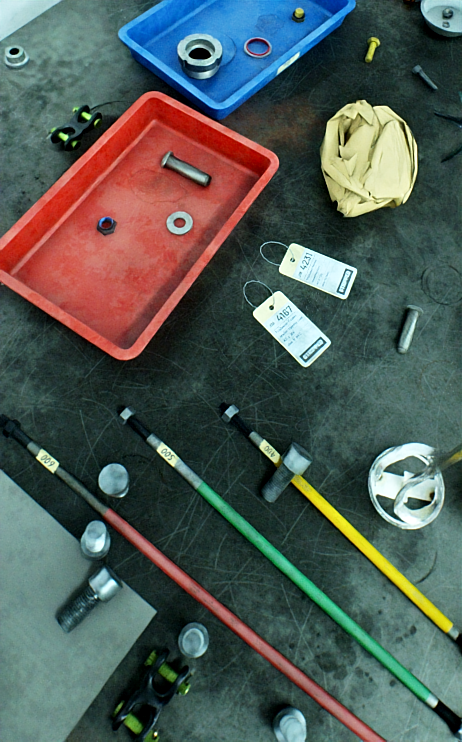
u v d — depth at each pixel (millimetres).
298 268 930
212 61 1079
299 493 764
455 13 1255
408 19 1253
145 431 774
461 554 742
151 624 676
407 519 723
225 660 664
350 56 1181
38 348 832
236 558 719
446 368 868
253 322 880
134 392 813
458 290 935
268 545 717
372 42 1186
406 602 709
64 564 697
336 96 1124
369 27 1229
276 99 1107
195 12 1201
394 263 951
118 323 857
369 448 800
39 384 807
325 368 853
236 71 1129
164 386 820
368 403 832
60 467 743
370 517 756
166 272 905
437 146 1082
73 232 926
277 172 1023
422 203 1015
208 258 868
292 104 1104
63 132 1009
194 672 656
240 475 769
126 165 999
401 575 713
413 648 685
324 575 717
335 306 904
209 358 846
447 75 1177
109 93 1081
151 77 1109
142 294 883
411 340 886
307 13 1230
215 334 865
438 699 652
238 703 644
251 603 696
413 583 720
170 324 867
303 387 836
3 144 1004
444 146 1084
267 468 777
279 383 836
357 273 936
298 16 1205
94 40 1145
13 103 1050
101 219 928
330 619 694
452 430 822
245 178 1006
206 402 814
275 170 959
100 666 648
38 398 797
